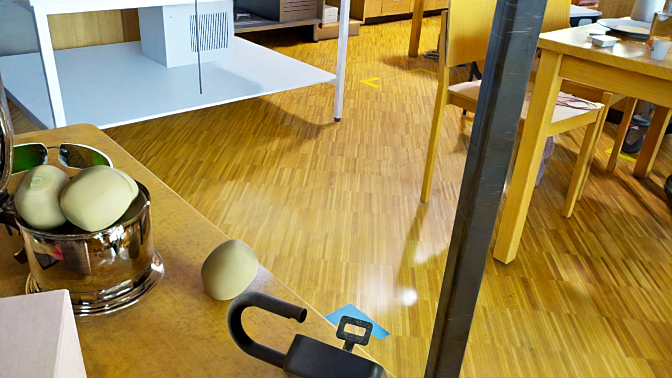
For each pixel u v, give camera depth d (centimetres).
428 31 493.1
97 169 41.0
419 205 213.6
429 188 212.0
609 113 310.3
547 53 149.6
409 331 151.4
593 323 159.2
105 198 39.7
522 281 174.8
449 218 206.4
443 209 212.1
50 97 186.2
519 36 53.2
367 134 273.3
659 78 132.1
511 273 178.2
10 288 45.9
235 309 38.9
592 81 144.2
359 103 312.8
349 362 33.1
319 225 196.3
